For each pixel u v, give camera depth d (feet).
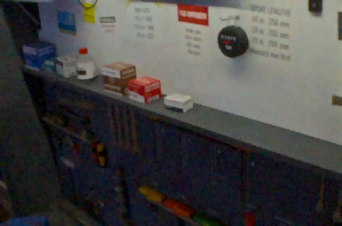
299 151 2.724
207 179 3.776
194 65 3.570
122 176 4.812
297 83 2.872
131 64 4.086
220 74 3.384
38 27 5.424
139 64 4.115
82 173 5.610
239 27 3.036
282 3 2.769
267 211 3.341
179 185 4.107
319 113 2.805
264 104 3.143
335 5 2.486
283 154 2.714
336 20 2.513
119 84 3.990
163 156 4.160
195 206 4.019
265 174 3.250
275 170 3.163
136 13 3.923
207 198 3.853
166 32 3.703
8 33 5.238
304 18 2.681
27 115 5.669
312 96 2.810
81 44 4.795
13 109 5.508
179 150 3.949
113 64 4.141
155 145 4.119
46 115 5.873
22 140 5.690
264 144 2.866
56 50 5.281
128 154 4.618
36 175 5.948
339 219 2.794
